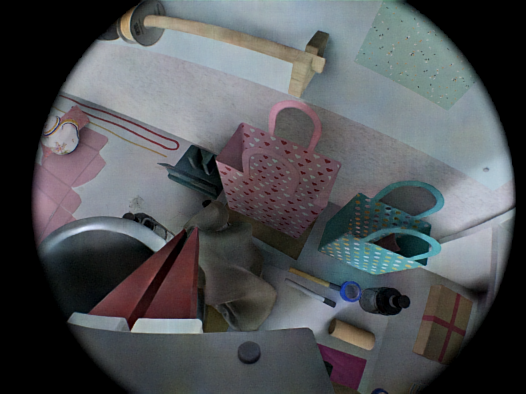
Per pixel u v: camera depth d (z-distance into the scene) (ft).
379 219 1.499
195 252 0.436
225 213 0.856
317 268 1.724
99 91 1.972
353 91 0.937
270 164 1.575
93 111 2.175
